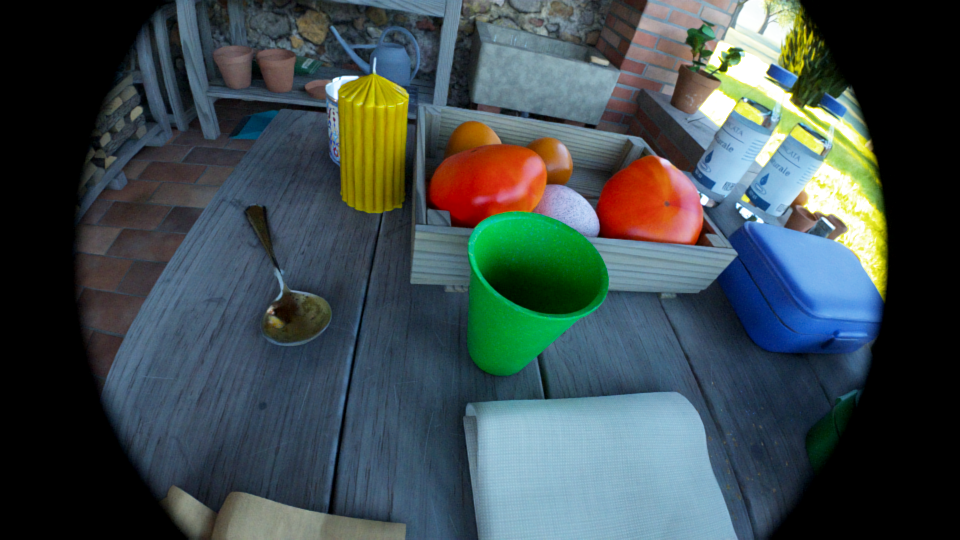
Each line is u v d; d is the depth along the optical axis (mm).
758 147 437
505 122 422
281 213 331
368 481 195
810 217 938
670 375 289
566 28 1867
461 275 291
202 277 264
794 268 313
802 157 426
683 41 1551
